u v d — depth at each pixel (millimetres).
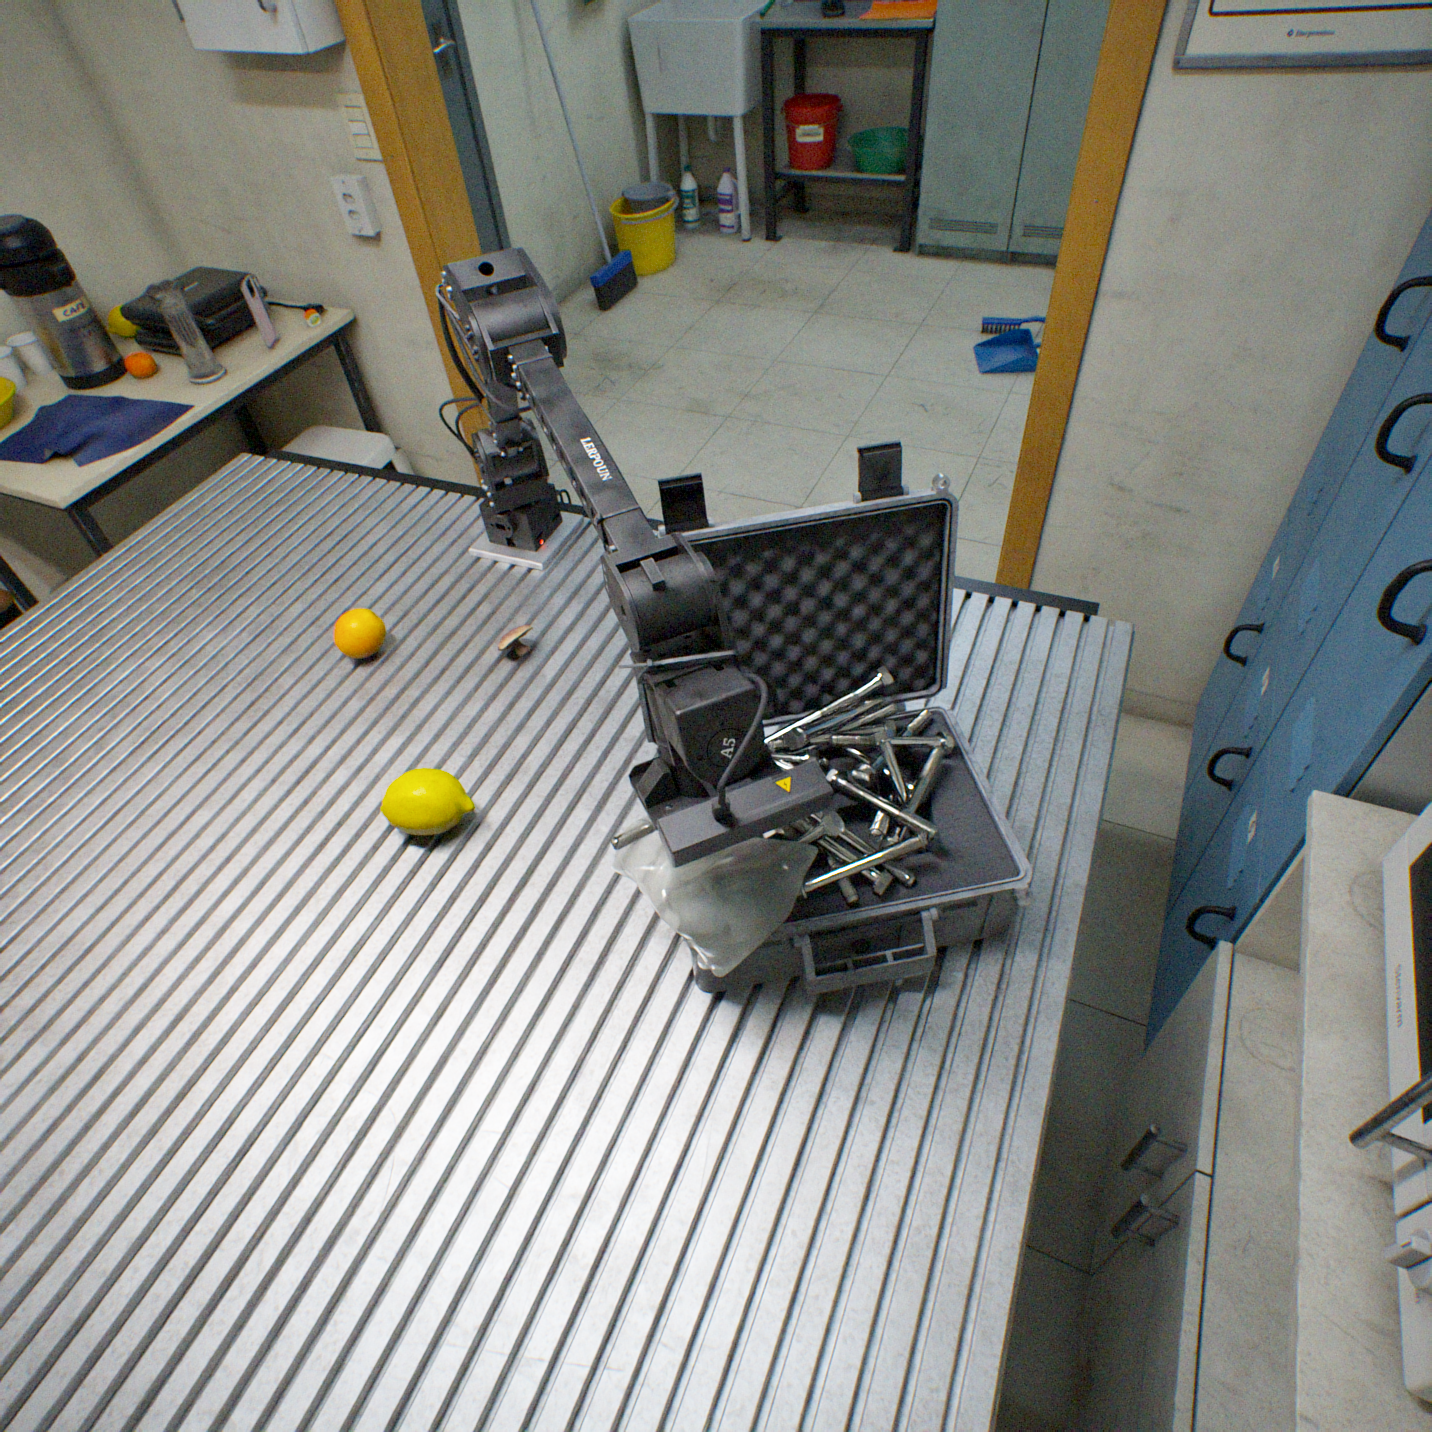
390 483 1557
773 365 3527
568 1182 775
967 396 3254
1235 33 1287
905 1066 831
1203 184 1424
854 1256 731
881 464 834
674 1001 879
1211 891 1405
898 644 948
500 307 858
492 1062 851
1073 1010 1710
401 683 1214
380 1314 720
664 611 653
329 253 2254
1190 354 1597
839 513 841
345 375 2423
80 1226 792
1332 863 906
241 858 1037
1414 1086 613
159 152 2262
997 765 1056
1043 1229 1470
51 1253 773
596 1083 830
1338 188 1363
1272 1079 1060
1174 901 1673
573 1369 685
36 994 939
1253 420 1628
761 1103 807
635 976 900
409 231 2094
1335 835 927
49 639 1340
